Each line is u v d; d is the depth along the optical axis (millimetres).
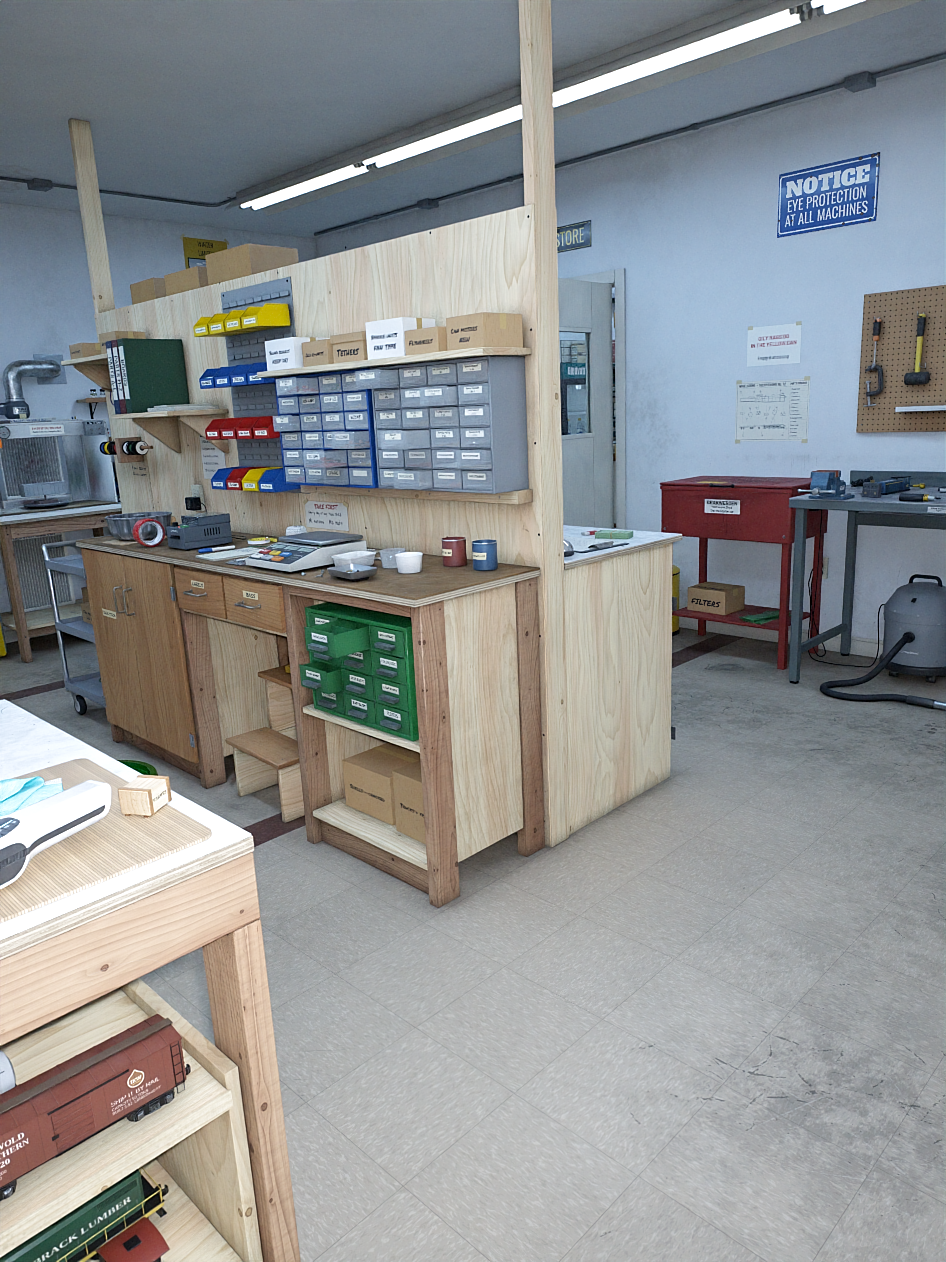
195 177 5200
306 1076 1919
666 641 3192
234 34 3288
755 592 5111
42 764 1284
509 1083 1872
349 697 2670
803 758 3451
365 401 2955
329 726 2941
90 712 4421
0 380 5702
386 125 4422
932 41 3681
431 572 2638
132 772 1238
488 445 2615
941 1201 1553
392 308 2850
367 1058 1964
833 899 2488
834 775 3286
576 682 2842
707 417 5097
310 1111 1822
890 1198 1564
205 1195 1231
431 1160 1689
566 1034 2008
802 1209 1551
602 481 5528
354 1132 1764
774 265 4653
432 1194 1616
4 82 3637
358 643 2517
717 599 4860
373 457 2848
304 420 3056
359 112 4211
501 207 5819
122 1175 998
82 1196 966
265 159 4905
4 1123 940
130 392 3659
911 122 4082
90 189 4193
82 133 4135
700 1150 1682
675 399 5217
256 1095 1098
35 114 4026
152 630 3436
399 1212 1583
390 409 2761
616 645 2972
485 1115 1790
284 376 3102
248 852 1038
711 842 2838
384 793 2792
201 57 3482
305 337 2990
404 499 2999
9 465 5627
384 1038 2024
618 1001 2110
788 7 3022
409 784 2659
